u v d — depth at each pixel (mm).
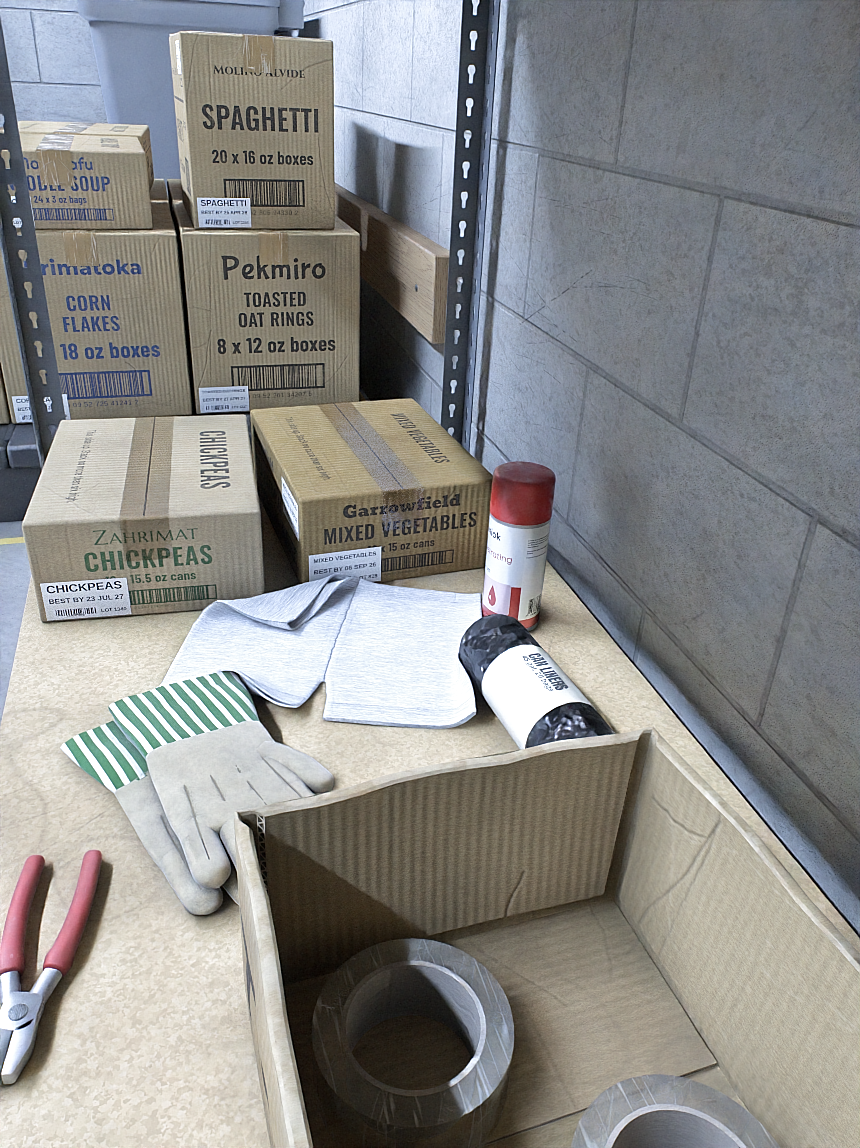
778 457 709
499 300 1259
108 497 946
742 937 503
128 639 924
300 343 1569
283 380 1593
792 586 708
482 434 1384
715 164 750
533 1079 526
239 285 1494
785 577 715
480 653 832
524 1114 508
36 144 1417
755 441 735
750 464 745
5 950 578
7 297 1402
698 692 857
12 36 2826
